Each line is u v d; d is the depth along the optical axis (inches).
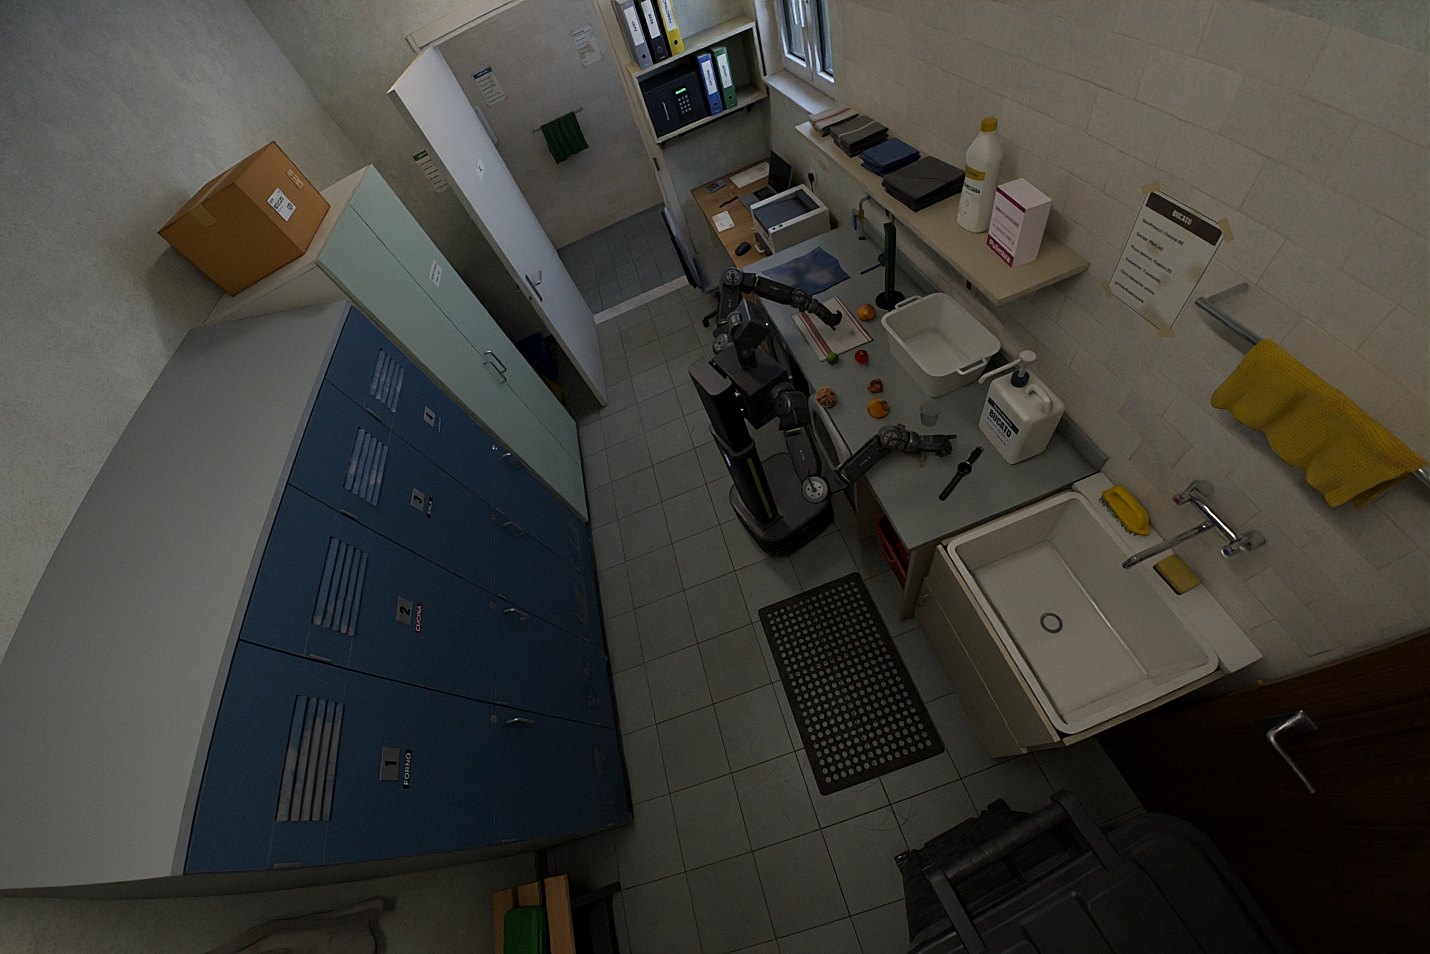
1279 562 37.49
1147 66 33.17
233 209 52.18
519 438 93.90
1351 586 31.90
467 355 85.55
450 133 91.62
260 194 54.11
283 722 32.85
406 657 46.79
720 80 109.98
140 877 22.20
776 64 110.02
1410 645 24.22
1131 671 52.94
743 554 102.16
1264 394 30.57
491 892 65.86
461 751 48.55
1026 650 57.49
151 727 27.36
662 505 115.10
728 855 73.46
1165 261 38.47
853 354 77.48
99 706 27.81
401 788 39.99
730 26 105.62
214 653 30.71
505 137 167.87
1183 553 47.99
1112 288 44.93
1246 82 27.45
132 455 41.93
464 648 55.65
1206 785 47.47
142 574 34.19
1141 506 49.68
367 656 42.42
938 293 71.13
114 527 36.79
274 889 39.49
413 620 49.71
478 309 97.88
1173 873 28.64
